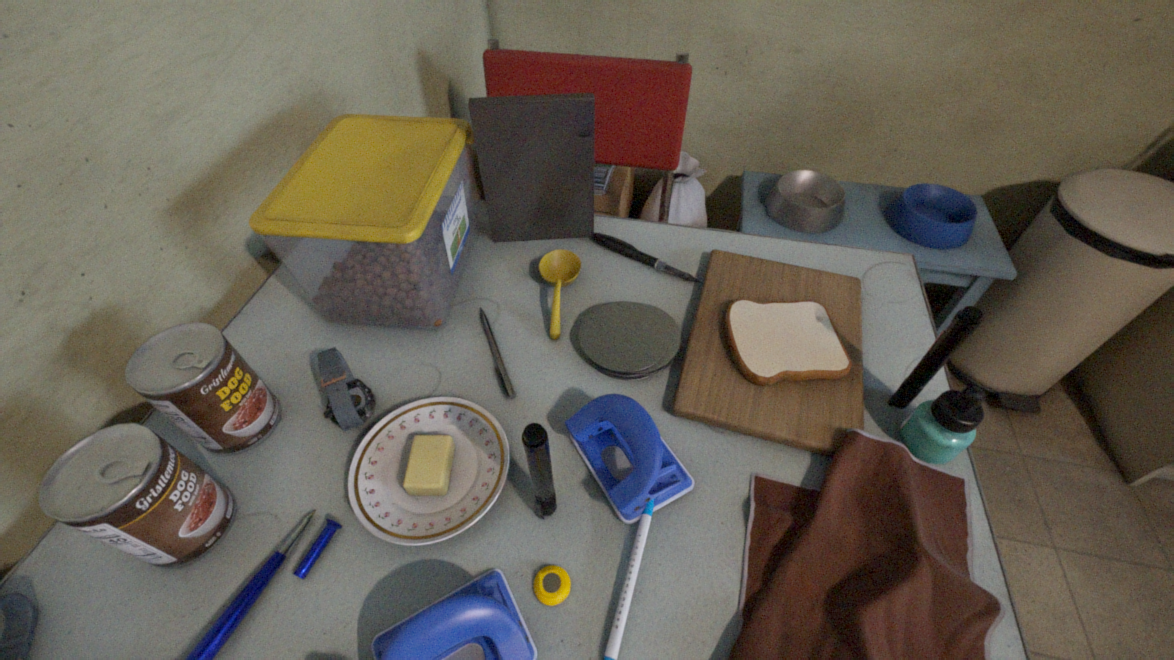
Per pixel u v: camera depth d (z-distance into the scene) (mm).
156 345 447
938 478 472
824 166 1413
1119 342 1324
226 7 595
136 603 413
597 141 970
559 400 531
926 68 1187
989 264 1163
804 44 1203
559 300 588
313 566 429
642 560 430
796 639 384
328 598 414
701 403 508
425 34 1026
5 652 385
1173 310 1197
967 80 1188
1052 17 1070
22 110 429
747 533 441
